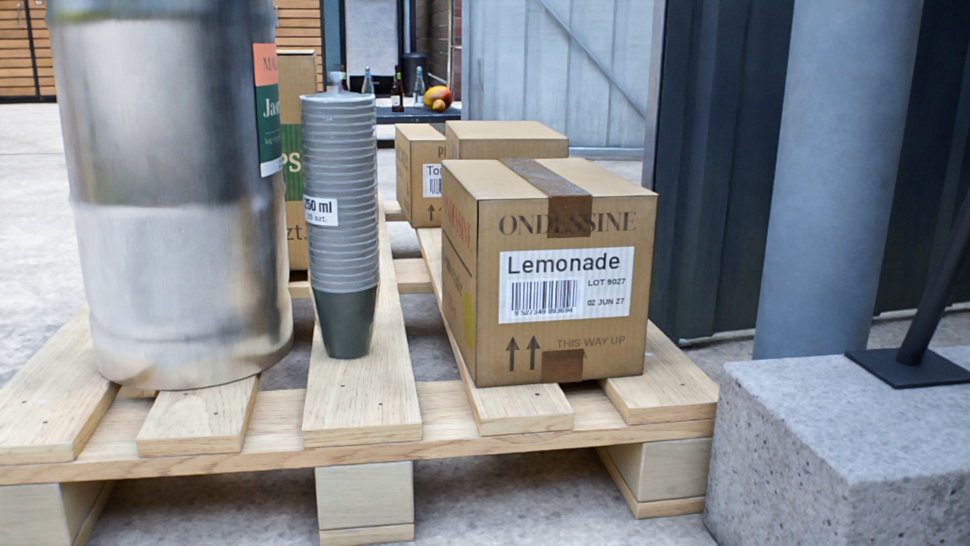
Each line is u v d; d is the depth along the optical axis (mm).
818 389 721
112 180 751
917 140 1352
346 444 761
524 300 820
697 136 1203
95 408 784
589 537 820
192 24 722
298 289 1248
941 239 1430
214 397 810
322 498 775
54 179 2810
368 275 886
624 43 3285
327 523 785
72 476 723
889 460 597
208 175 771
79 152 758
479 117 3296
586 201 801
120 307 795
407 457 777
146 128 735
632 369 874
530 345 838
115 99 725
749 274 1323
